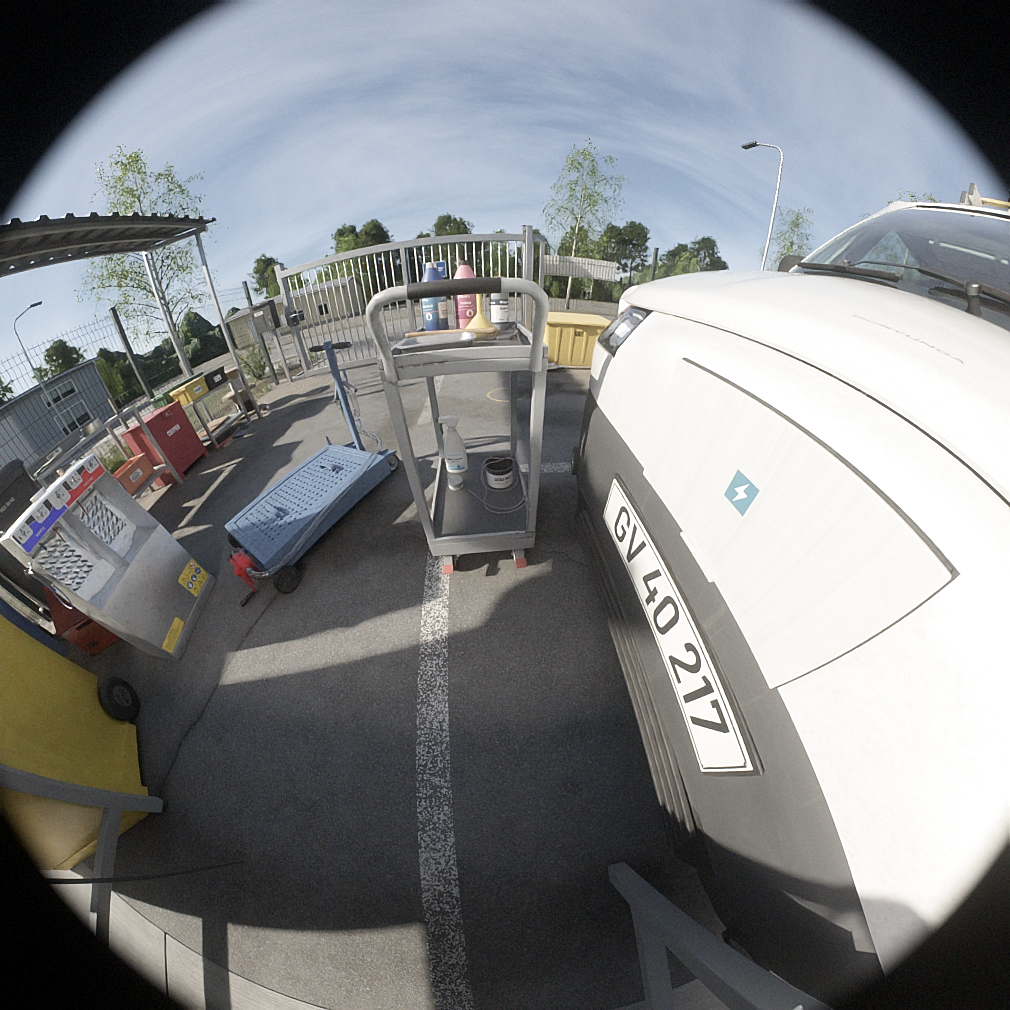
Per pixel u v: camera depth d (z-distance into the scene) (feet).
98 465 1.386
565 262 10.410
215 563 3.483
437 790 1.818
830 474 0.455
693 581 1.091
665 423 1.169
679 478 1.120
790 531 0.592
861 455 0.392
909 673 0.231
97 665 1.577
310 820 1.405
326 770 1.797
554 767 1.997
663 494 1.257
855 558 0.394
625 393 1.613
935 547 0.215
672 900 0.947
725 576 0.868
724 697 0.807
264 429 7.514
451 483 3.748
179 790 1.103
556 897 1.119
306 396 9.650
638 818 1.578
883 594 0.316
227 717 1.905
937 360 0.248
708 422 0.893
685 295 1.271
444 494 3.757
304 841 1.240
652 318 1.481
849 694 0.369
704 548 0.986
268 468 5.628
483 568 3.671
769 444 0.640
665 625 1.265
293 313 9.495
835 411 0.472
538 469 2.572
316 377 12.009
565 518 4.352
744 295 0.947
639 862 1.275
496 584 3.494
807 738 0.455
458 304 2.600
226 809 1.196
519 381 9.285
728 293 1.034
